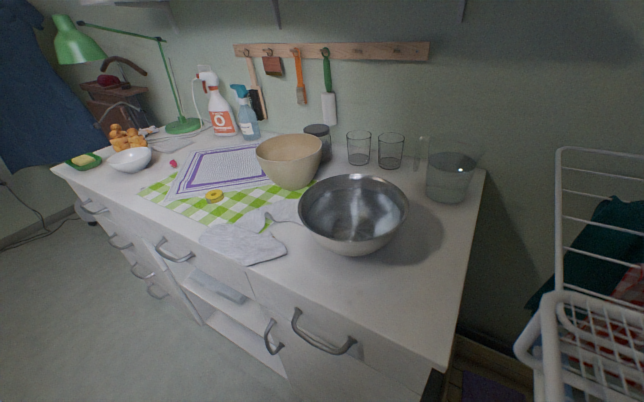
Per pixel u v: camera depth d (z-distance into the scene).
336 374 0.653
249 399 1.071
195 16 1.016
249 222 0.638
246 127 1.026
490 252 0.923
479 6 0.596
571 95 0.599
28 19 1.444
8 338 1.351
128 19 1.220
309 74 0.904
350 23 0.751
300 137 0.784
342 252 0.475
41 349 1.293
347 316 0.435
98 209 1.000
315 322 0.546
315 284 0.489
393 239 0.570
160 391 1.114
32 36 1.479
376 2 0.692
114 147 0.950
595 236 0.519
